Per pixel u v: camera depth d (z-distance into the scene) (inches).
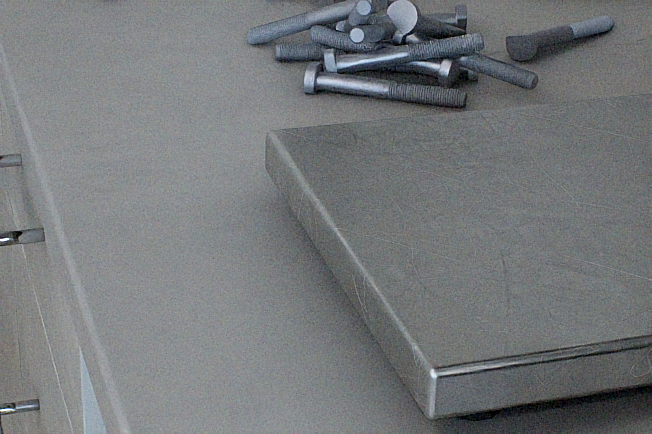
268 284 27.22
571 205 27.24
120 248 28.34
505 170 28.55
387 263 25.05
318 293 26.97
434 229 26.23
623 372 23.17
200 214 29.72
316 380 24.38
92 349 25.43
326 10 37.31
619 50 38.93
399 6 35.63
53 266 38.43
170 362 24.76
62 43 38.37
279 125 33.87
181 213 29.74
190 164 31.85
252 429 23.08
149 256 28.08
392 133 30.02
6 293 57.42
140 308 26.33
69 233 28.84
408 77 36.78
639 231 26.35
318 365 24.79
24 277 48.01
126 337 25.44
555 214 26.88
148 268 27.66
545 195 27.59
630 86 36.62
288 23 37.88
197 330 25.70
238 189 30.80
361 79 35.35
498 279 24.65
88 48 38.09
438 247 25.62
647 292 24.37
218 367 24.66
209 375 24.43
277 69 37.06
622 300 24.11
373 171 28.36
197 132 33.40
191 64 37.23
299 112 34.59
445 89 34.93
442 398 22.32
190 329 25.73
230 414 23.43
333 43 36.91
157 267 27.70
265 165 30.28
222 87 35.88
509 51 38.10
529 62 37.95
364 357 25.05
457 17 39.02
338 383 24.31
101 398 24.98
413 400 23.92
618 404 23.95
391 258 25.22
